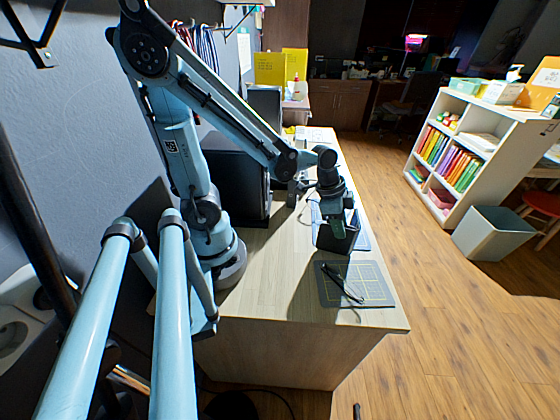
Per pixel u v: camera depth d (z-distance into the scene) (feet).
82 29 1.141
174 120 1.073
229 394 3.008
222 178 1.906
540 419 2.895
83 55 1.154
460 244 5.148
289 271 1.849
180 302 0.407
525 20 12.510
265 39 6.971
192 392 0.299
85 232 1.222
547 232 5.130
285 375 2.669
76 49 1.115
